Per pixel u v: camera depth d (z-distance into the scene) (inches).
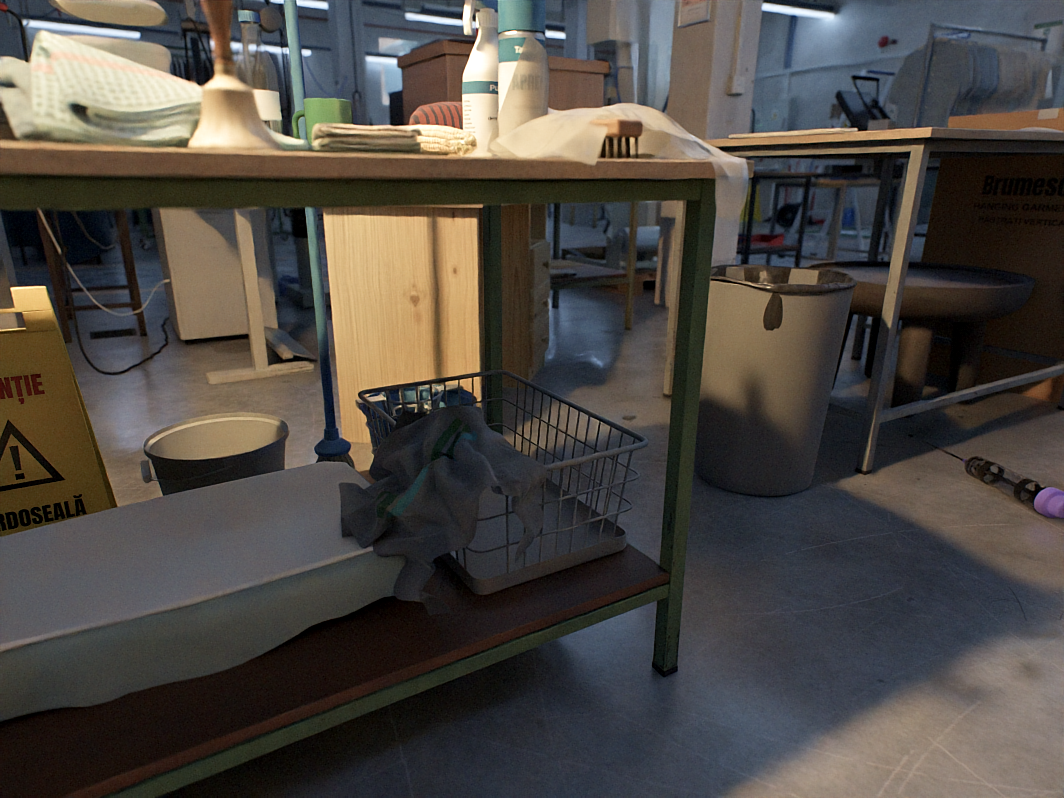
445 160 28.00
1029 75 191.20
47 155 21.64
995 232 105.96
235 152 24.16
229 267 132.06
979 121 105.62
